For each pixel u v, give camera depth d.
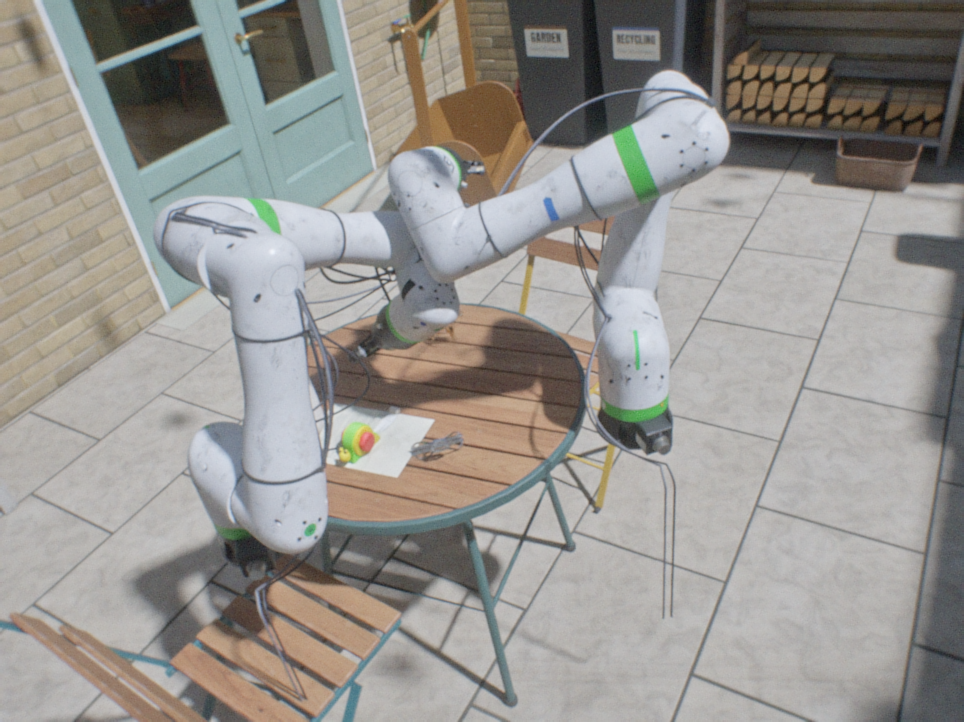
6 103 2.887
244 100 3.847
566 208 1.273
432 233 1.322
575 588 2.180
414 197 1.309
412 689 1.991
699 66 4.527
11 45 2.860
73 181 3.175
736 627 2.022
